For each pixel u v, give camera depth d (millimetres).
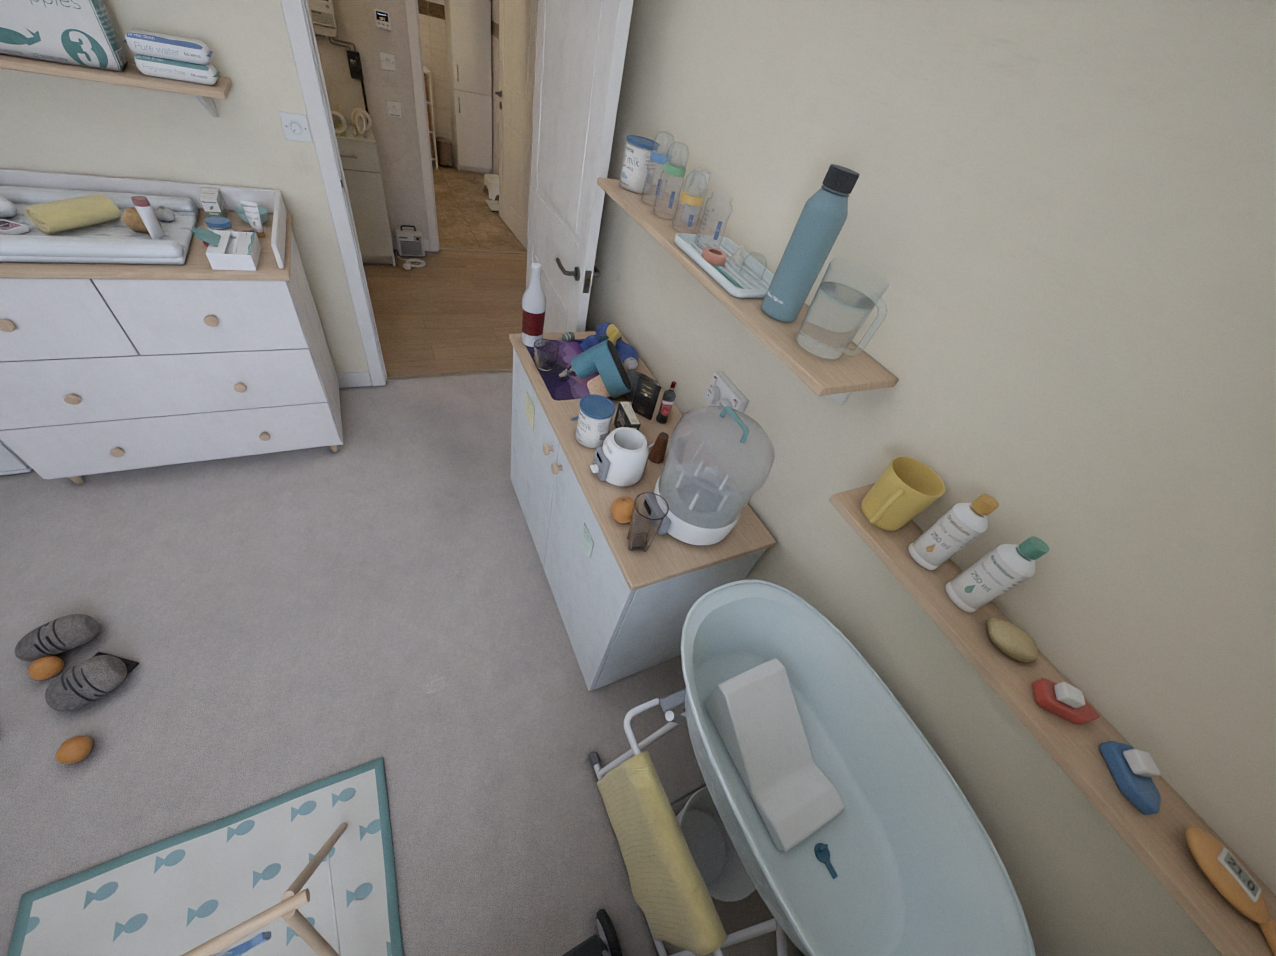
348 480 2103
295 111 1662
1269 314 501
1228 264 520
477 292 3538
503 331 3244
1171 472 591
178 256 1431
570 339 1709
